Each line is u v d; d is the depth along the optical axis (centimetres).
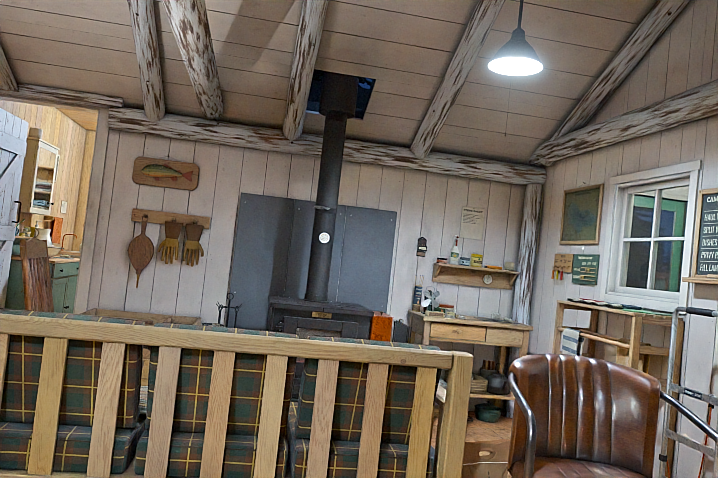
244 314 448.9
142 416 233.1
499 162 477.6
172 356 202.0
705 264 300.9
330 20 366.2
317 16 347.2
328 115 418.5
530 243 479.0
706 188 308.0
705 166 310.4
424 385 216.9
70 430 206.7
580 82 408.7
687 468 299.1
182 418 215.0
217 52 390.6
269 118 447.1
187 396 212.4
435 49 385.5
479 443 241.0
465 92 419.2
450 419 215.7
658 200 351.9
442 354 217.0
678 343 310.8
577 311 414.2
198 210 447.4
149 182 440.2
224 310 449.5
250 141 442.7
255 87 418.4
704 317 299.4
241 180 453.3
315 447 209.8
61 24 372.6
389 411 225.1
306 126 454.5
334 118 416.4
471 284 481.0
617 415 206.4
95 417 197.5
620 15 359.2
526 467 166.9
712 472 283.4
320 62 396.8
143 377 395.7
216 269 449.0
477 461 241.1
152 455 200.4
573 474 185.8
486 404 456.7
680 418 307.5
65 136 670.5
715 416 285.4
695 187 314.0
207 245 448.1
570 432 208.1
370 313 381.0
